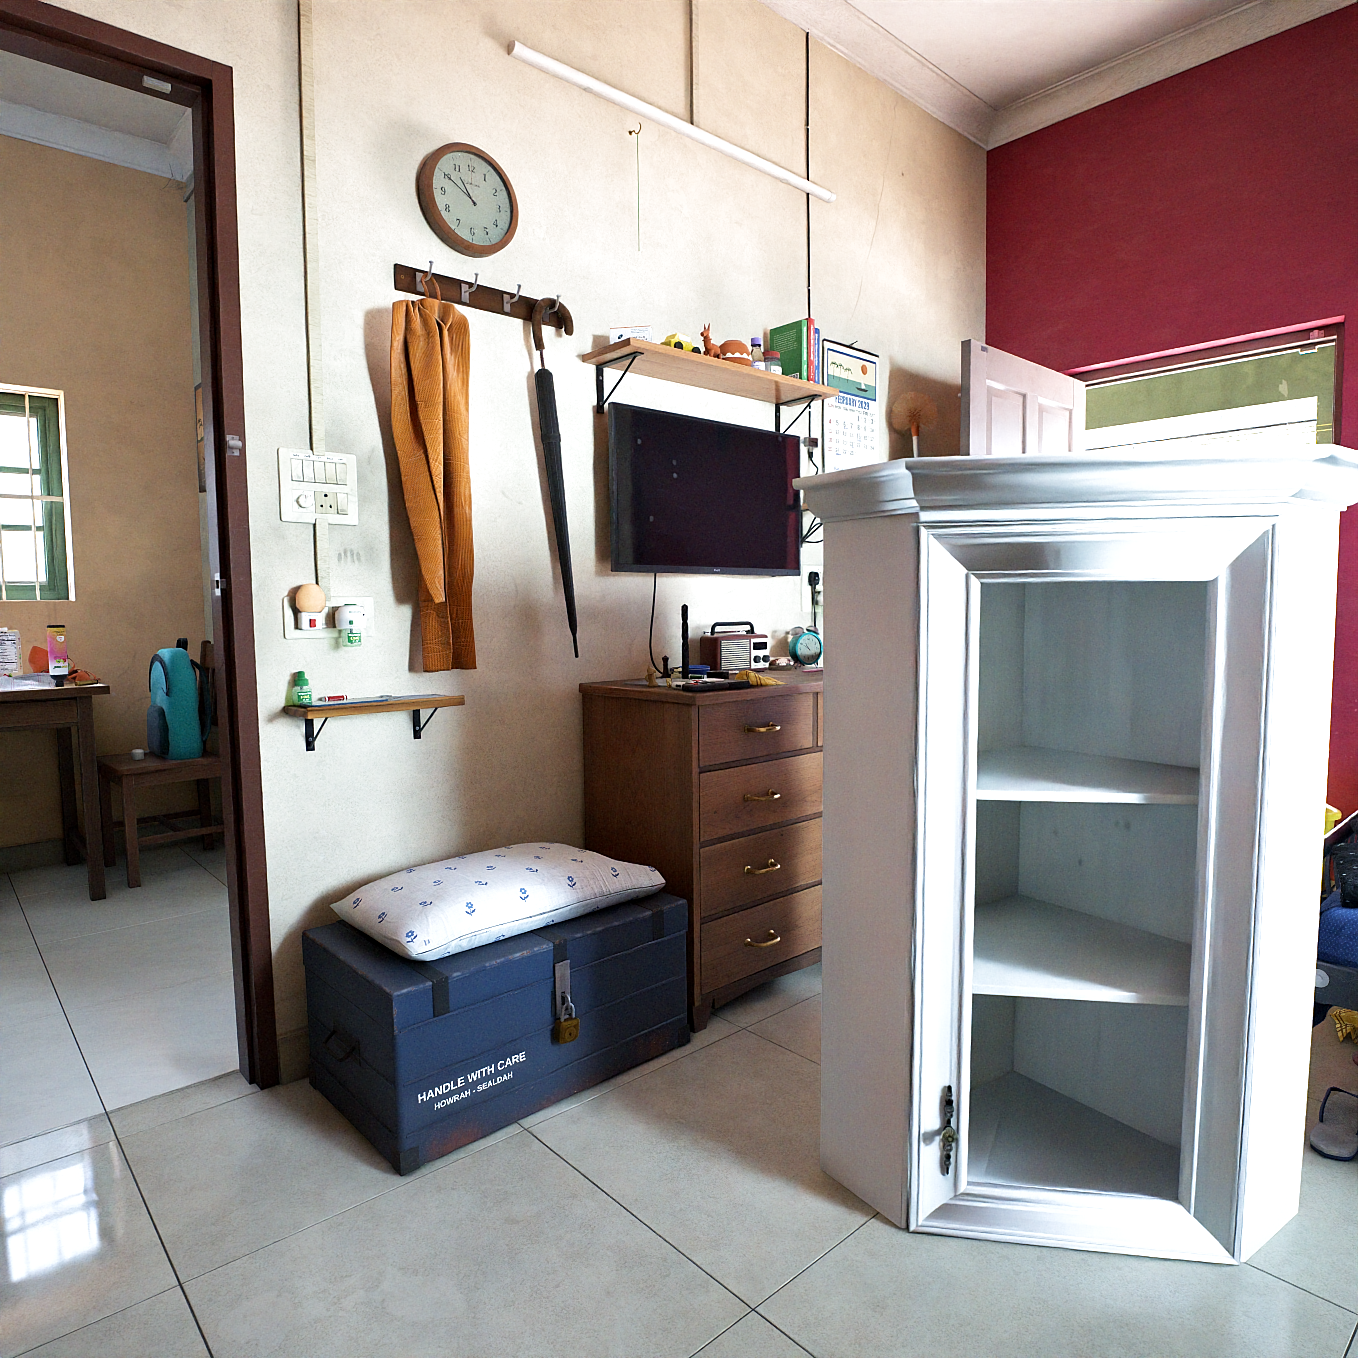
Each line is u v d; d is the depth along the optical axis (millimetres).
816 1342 1173
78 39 1516
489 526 2103
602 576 2334
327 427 1836
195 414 3719
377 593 1928
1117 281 3153
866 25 2831
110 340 3504
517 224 2068
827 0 2708
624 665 2399
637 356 2188
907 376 3202
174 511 3697
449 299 1990
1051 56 3012
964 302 3432
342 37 1806
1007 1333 1181
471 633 1999
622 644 2391
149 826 3688
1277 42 2732
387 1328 1201
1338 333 2740
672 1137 1647
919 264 3218
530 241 2133
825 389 2593
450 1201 1469
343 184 1827
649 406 2408
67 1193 1481
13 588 3477
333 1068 1725
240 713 1754
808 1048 1978
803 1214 1429
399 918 1648
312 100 1762
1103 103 3141
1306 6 2653
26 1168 1548
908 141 3136
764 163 2612
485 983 1625
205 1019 2136
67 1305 1234
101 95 3154
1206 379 4083
